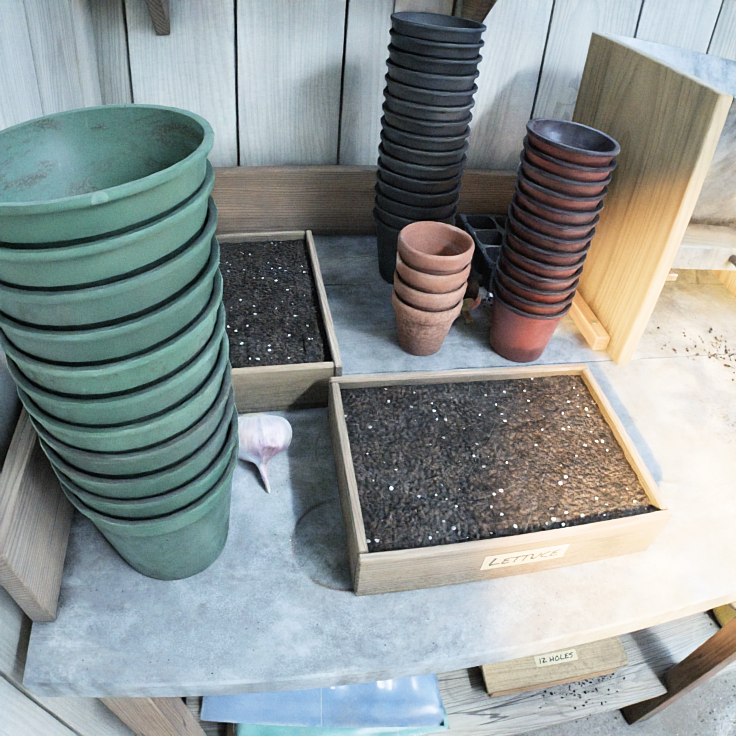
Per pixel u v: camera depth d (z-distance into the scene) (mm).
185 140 286
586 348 680
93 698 521
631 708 1080
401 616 415
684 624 1074
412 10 673
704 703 1115
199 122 268
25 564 342
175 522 349
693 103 480
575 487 462
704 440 575
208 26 647
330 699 728
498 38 712
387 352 645
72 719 456
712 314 770
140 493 319
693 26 719
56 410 275
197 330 280
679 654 1022
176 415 293
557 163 486
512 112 788
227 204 776
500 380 554
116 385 266
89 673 353
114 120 291
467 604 425
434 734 902
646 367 662
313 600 419
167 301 260
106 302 236
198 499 355
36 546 365
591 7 692
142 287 243
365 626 406
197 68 680
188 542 378
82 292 224
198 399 303
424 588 432
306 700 729
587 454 490
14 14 401
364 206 813
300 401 560
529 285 575
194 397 302
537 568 446
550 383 557
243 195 772
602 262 676
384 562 393
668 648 1033
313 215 810
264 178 760
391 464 468
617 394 621
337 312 693
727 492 521
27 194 282
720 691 1135
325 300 615
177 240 248
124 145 299
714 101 452
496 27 701
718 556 464
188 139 284
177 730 561
